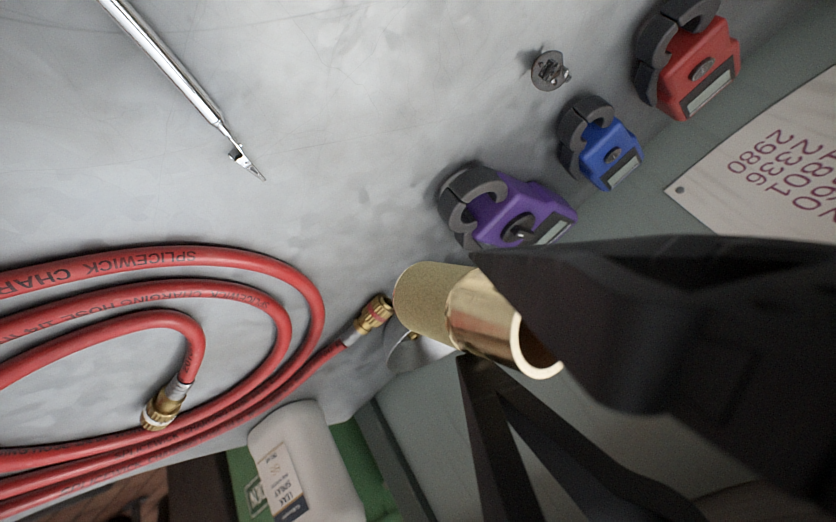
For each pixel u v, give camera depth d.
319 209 0.280
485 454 0.119
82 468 0.362
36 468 0.348
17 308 0.228
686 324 0.057
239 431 0.494
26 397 0.282
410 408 0.623
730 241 0.086
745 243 0.084
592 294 0.066
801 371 0.051
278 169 0.240
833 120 0.393
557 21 0.259
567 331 0.074
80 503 2.404
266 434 0.488
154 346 0.303
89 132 0.179
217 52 0.179
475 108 0.281
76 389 0.298
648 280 0.065
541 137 0.345
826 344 0.050
